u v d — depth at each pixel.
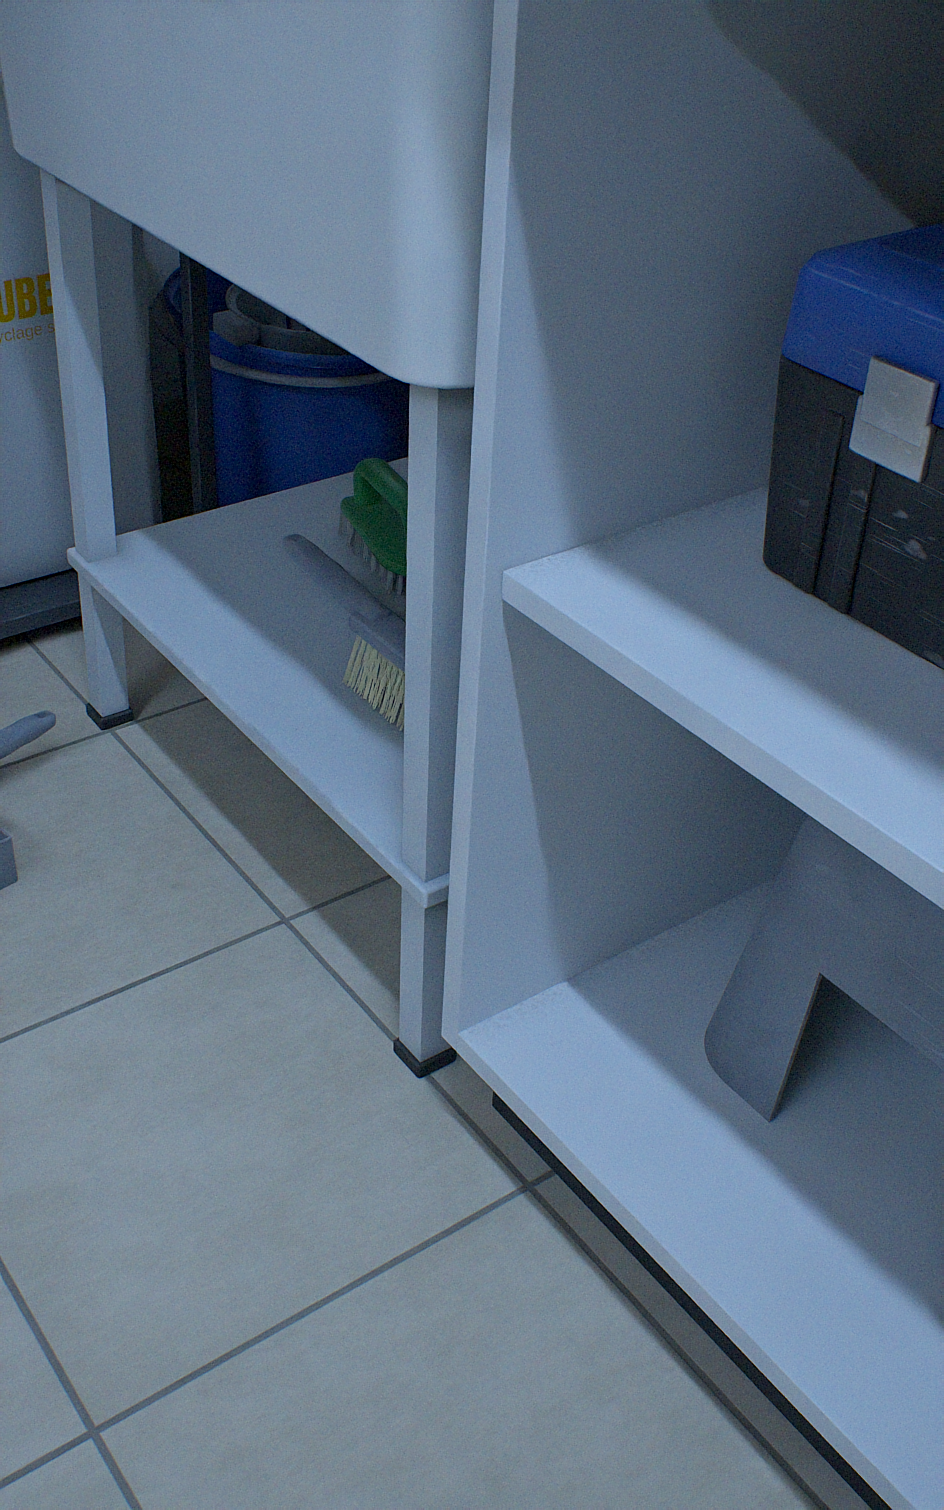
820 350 0.807
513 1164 1.135
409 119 0.807
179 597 1.413
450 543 0.967
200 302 1.587
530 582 0.877
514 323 0.808
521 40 0.730
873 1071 1.059
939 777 0.737
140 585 1.429
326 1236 1.079
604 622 0.844
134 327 1.617
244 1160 1.131
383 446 1.772
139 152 1.068
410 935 1.144
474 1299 1.042
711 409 0.925
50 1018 1.240
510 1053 1.063
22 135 1.226
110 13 1.036
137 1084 1.187
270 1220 1.089
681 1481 0.943
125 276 1.582
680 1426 0.972
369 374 1.687
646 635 0.834
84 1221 1.084
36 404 1.595
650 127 0.798
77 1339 1.009
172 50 0.983
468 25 0.774
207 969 1.290
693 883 1.160
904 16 0.864
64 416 1.400
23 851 1.407
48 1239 1.071
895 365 0.765
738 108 0.826
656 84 0.787
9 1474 0.935
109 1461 0.943
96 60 1.076
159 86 1.013
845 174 0.896
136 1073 1.196
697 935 1.165
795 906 0.969
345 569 1.464
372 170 0.844
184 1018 1.244
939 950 0.885
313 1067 1.206
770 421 0.961
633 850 1.095
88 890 1.366
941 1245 0.945
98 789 1.484
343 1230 1.084
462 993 1.059
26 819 1.444
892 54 0.872
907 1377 0.873
